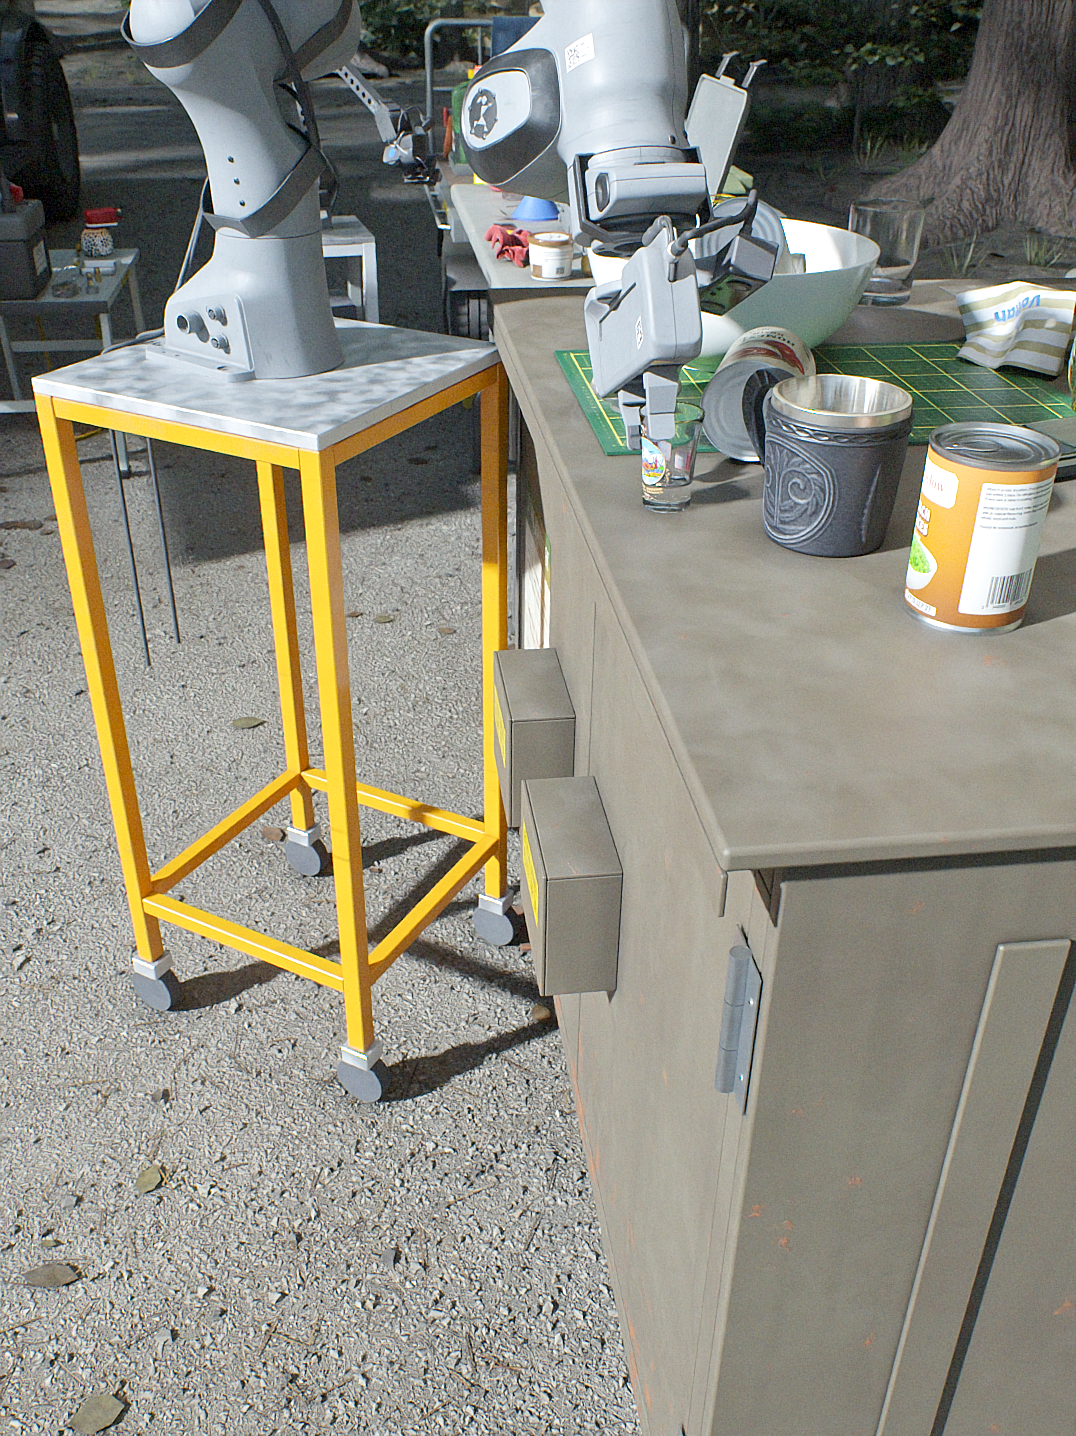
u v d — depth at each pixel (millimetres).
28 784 2335
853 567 885
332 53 1327
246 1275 1490
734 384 1025
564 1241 1534
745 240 878
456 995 1885
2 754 2418
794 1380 857
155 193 7506
